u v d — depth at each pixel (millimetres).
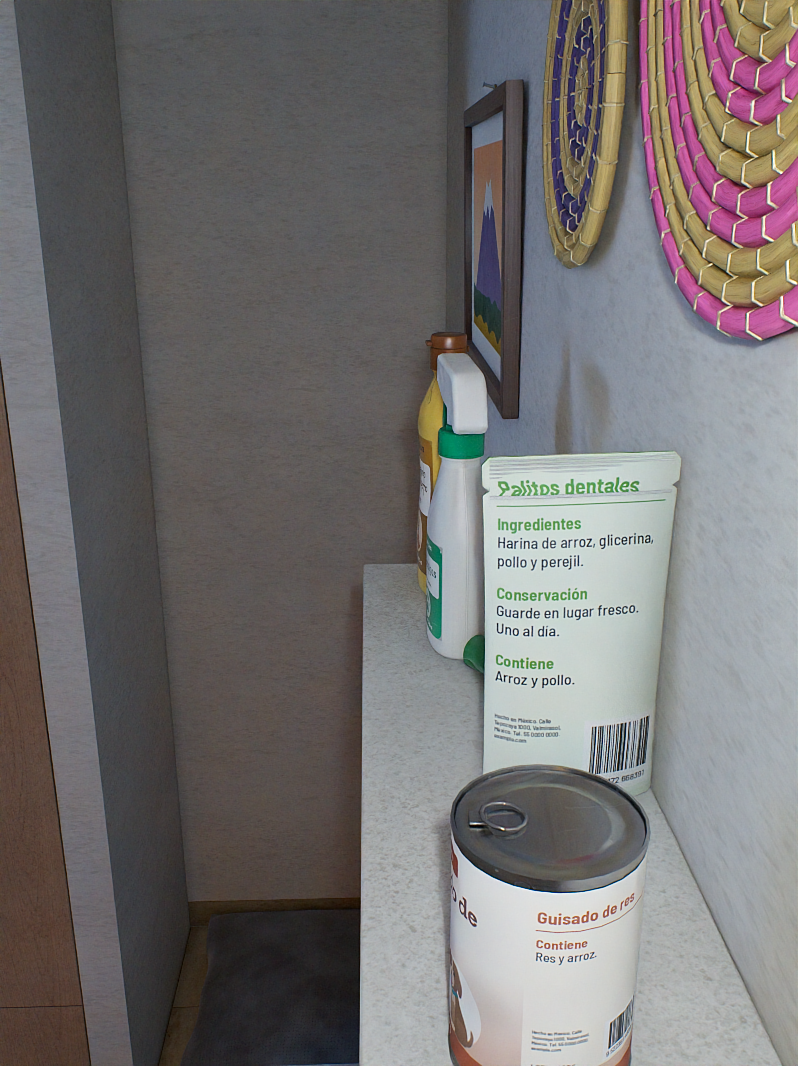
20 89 1433
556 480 529
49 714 1741
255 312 2129
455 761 622
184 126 2012
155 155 2027
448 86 1983
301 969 2304
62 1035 1958
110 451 1883
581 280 775
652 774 598
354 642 2373
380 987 447
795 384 389
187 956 2506
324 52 1977
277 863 2557
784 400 399
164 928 2296
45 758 1769
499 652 551
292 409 2196
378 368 2174
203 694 2403
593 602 541
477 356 1378
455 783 599
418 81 1999
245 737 2443
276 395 2185
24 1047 1964
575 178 730
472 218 1457
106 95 1892
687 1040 419
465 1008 389
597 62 649
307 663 2386
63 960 1903
